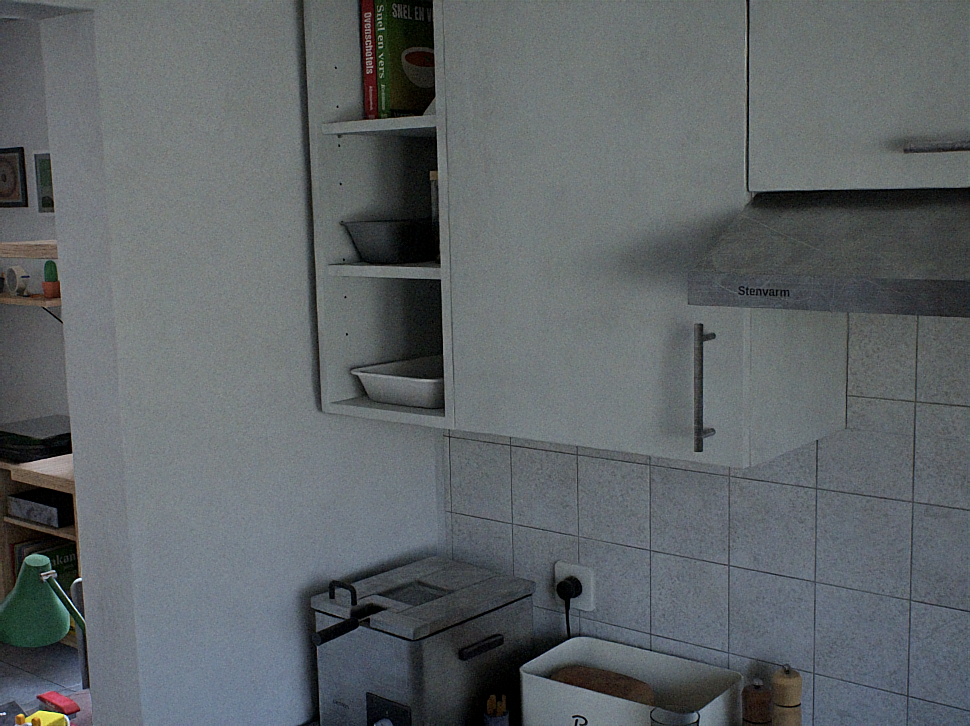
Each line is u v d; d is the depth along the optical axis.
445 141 1.862
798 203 1.519
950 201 1.403
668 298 1.652
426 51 2.109
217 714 2.034
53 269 5.150
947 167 1.400
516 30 1.753
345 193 2.095
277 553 2.112
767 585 1.980
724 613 2.037
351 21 2.077
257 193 2.021
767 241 1.464
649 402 1.692
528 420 1.829
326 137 2.052
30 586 2.254
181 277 1.915
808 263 1.390
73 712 2.533
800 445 1.742
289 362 2.102
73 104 1.826
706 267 1.457
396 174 2.189
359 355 2.149
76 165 1.841
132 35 1.816
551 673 2.122
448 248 1.885
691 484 2.046
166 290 1.895
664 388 1.674
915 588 1.825
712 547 2.036
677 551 2.080
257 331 2.042
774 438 1.675
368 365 2.168
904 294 1.297
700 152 1.594
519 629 2.110
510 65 1.767
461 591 2.090
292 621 2.150
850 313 1.834
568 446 2.196
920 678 1.838
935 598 1.808
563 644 2.146
